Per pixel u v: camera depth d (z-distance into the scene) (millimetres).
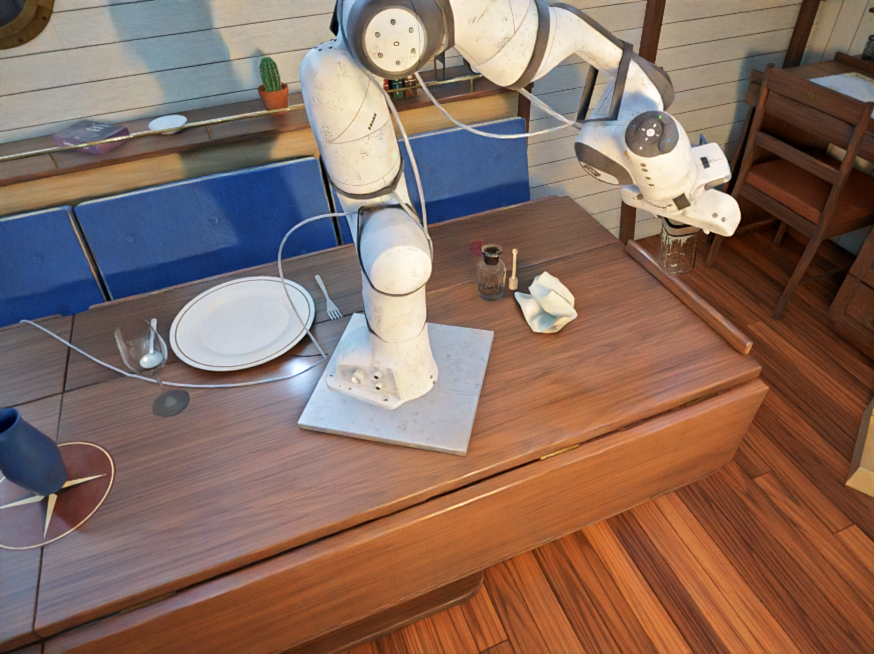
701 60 2434
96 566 900
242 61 1797
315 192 1767
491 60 743
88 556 912
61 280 1616
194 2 1651
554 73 2218
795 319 2363
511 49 729
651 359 1199
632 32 2237
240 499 982
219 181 1661
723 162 884
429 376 1125
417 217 907
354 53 672
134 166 1625
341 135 765
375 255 844
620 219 2724
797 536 1671
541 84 2226
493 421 1091
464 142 1870
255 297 1384
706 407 1138
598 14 2141
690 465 1267
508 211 1652
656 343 1234
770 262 2657
